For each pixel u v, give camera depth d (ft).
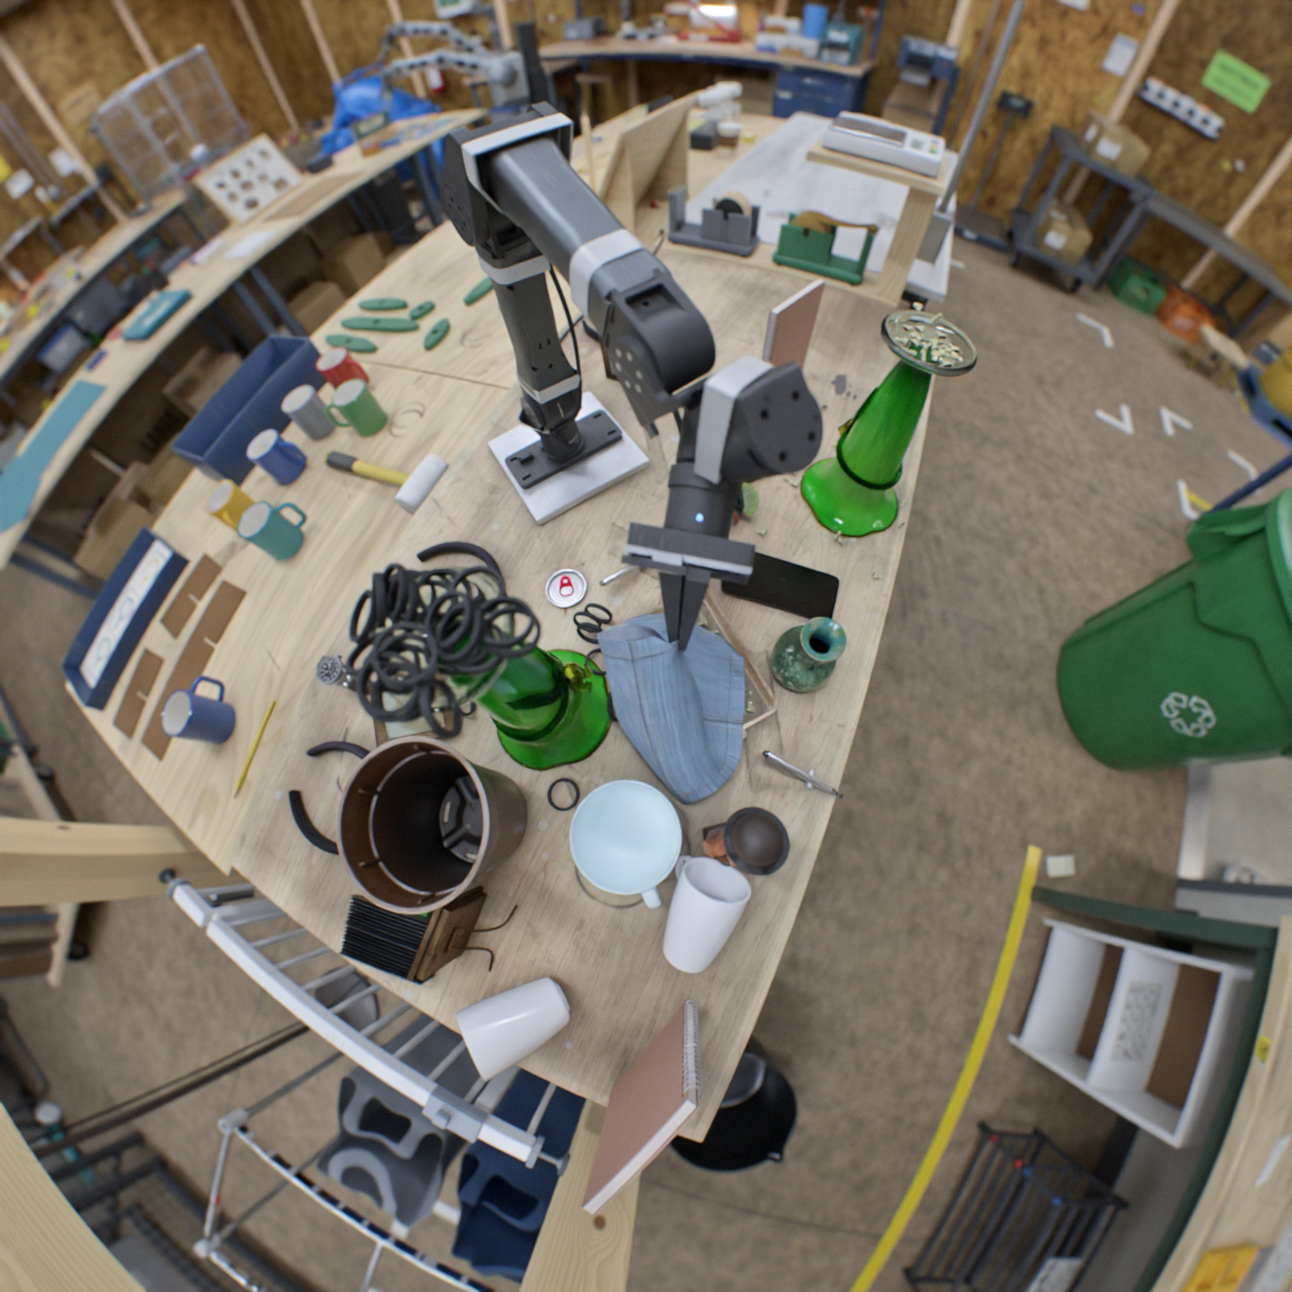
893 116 7.215
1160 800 4.042
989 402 6.021
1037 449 5.724
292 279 5.956
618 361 0.959
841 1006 3.519
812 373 2.488
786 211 3.289
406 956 1.404
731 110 4.545
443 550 2.023
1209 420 6.352
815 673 1.692
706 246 2.955
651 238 3.293
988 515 5.284
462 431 2.508
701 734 1.495
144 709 1.907
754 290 2.794
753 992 1.461
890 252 2.487
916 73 5.670
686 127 2.927
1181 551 5.201
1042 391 6.194
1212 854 3.777
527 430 2.267
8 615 4.883
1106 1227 1.660
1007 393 6.119
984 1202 2.590
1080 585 4.963
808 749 1.764
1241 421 6.482
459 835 1.621
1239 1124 1.046
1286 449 6.349
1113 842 3.920
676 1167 2.998
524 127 0.758
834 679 1.861
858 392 2.440
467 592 0.988
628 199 2.826
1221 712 2.608
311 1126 2.897
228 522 2.044
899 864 3.945
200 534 2.310
